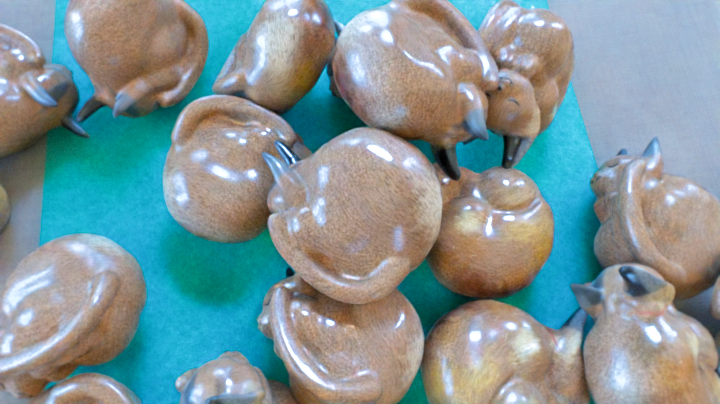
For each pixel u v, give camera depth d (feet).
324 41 0.888
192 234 0.992
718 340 0.826
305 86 0.903
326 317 0.774
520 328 0.798
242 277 0.965
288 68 0.866
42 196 1.022
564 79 0.942
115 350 0.804
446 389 0.762
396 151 0.729
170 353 0.920
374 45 0.734
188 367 0.913
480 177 0.908
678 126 1.081
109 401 0.760
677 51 1.134
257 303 0.950
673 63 1.127
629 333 0.724
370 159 0.720
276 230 0.759
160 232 0.992
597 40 1.154
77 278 0.803
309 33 0.863
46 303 0.778
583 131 1.071
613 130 1.081
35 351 0.727
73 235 0.862
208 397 0.664
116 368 0.911
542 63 0.880
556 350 0.810
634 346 0.711
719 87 1.096
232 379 0.677
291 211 0.769
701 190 0.892
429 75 0.741
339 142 0.751
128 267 0.843
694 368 0.700
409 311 0.820
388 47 0.731
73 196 1.015
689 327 0.731
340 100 1.090
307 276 0.757
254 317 0.942
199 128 0.911
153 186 1.023
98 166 1.036
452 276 0.859
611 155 1.062
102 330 0.770
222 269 0.970
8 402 0.899
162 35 0.977
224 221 0.864
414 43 0.753
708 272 0.850
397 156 0.724
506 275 0.838
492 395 0.746
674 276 0.816
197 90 1.095
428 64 0.745
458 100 0.792
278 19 0.853
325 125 1.070
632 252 0.829
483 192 0.886
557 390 0.799
